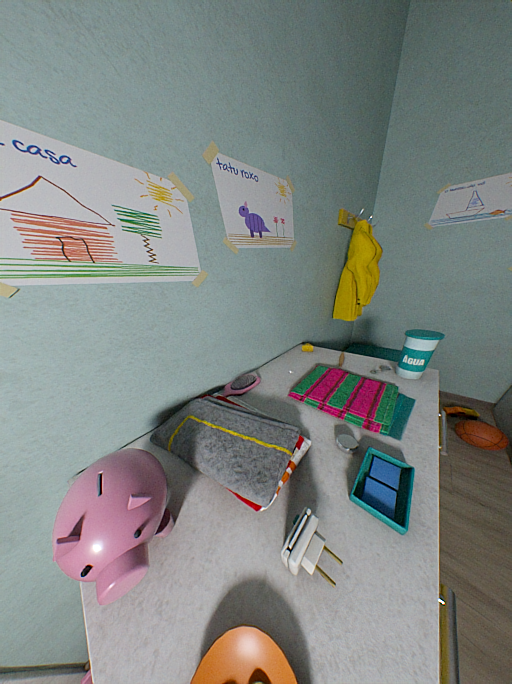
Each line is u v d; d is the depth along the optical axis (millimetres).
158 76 265
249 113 379
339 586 183
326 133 580
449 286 1042
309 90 481
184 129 305
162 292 348
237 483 249
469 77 740
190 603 180
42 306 243
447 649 183
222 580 192
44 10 190
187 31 275
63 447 300
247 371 610
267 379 561
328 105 551
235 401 457
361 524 226
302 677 143
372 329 1410
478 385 1158
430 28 745
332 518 233
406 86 840
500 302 951
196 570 200
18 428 257
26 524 292
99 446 339
